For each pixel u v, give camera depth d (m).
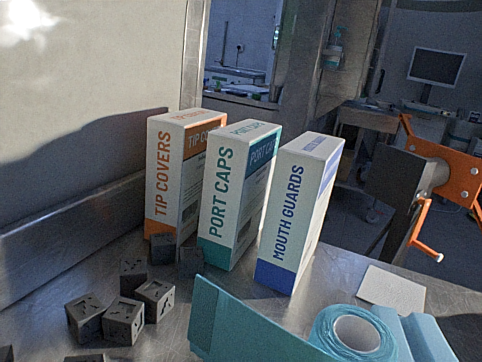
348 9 1.426
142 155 0.395
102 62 0.297
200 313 0.219
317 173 0.266
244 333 0.198
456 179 0.989
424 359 0.225
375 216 2.388
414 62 3.202
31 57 0.230
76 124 0.290
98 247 0.341
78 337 0.228
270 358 0.190
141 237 0.378
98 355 0.199
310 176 0.270
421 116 3.093
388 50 3.482
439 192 1.044
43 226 0.265
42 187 0.272
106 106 0.318
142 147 0.391
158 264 0.334
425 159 0.820
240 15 4.034
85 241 0.320
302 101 1.399
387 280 0.359
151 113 0.389
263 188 0.381
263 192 0.387
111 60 0.307
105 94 0.313
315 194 0.272
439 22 3.193
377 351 0.170
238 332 0.201
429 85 3.273
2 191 0.237
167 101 0.414
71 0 0.246
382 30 3.442
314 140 0.326
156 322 0.261
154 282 0.276
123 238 0.370
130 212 0.378
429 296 0.341
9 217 0.248
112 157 0.347
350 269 0.375
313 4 1.260
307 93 1.380
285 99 1.427
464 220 2.739
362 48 1.456
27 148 0.249
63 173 0.291
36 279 0.271
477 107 3.282
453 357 0.224
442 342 0.235
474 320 0.314
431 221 2.620
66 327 0.243
